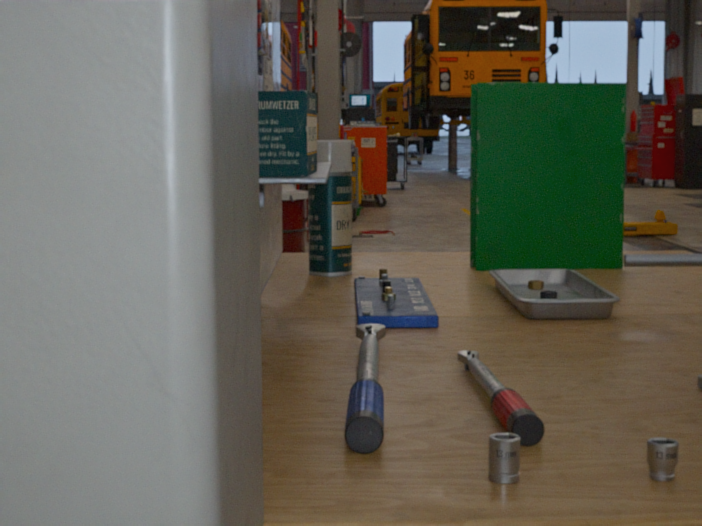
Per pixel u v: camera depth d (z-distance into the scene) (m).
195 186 0.354
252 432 0.507
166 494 0.361
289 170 1.107
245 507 0.468
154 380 0.357
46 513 0.362
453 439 0.838
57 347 0.356
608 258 1.845
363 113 17.437
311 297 1.553
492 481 0.736
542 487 0.724
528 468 0.765
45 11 0.344
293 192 6.477
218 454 0.373
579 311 1.354
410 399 0.964
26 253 0.353
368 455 0.799
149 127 0.348
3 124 0.348
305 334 1.273
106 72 0.346
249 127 0.500
